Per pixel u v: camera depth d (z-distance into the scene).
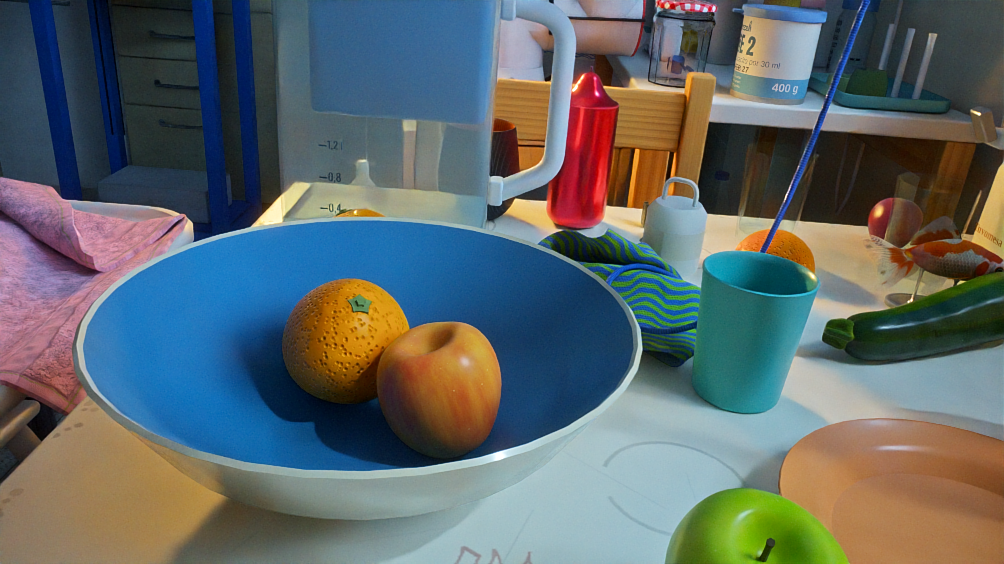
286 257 0.487
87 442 0.415
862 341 0.543
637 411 0.481
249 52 2.346
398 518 0.379
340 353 0.408
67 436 0.418
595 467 0.427
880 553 0.374
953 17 1.200
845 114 1.032
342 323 0.411
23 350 0.485
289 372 0.427
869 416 0.495
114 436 0.421
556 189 0.760
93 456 0.405
